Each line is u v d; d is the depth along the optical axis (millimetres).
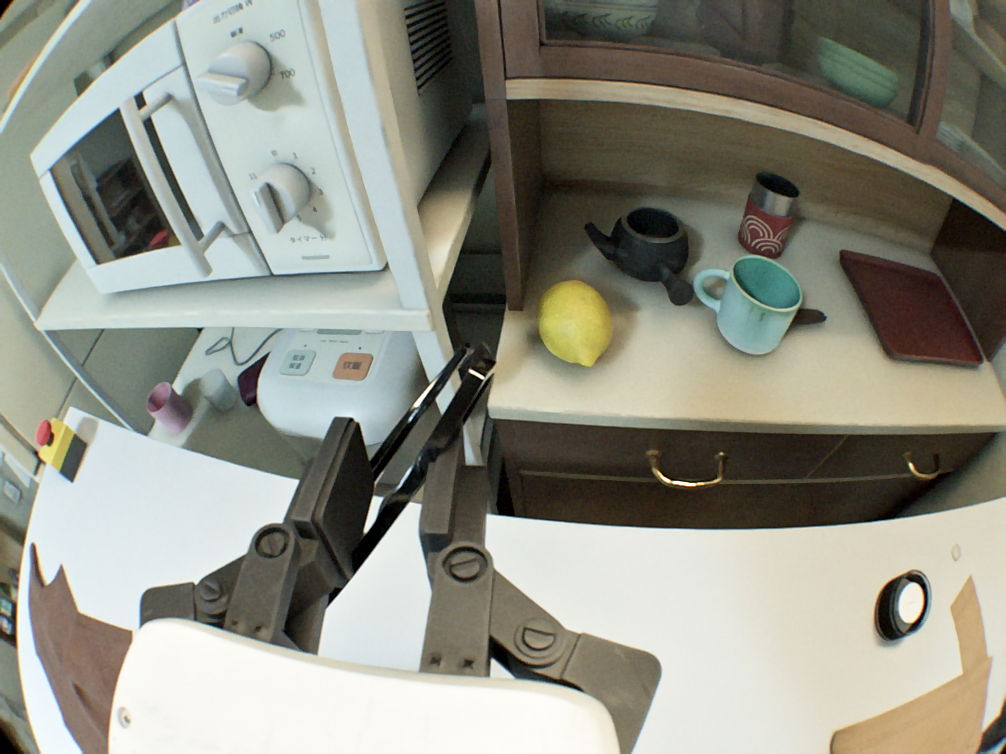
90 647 224
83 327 399
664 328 492
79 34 145
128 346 789
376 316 320
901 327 462
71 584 272
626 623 281
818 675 222
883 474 508
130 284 359
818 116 264
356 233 292
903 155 252
